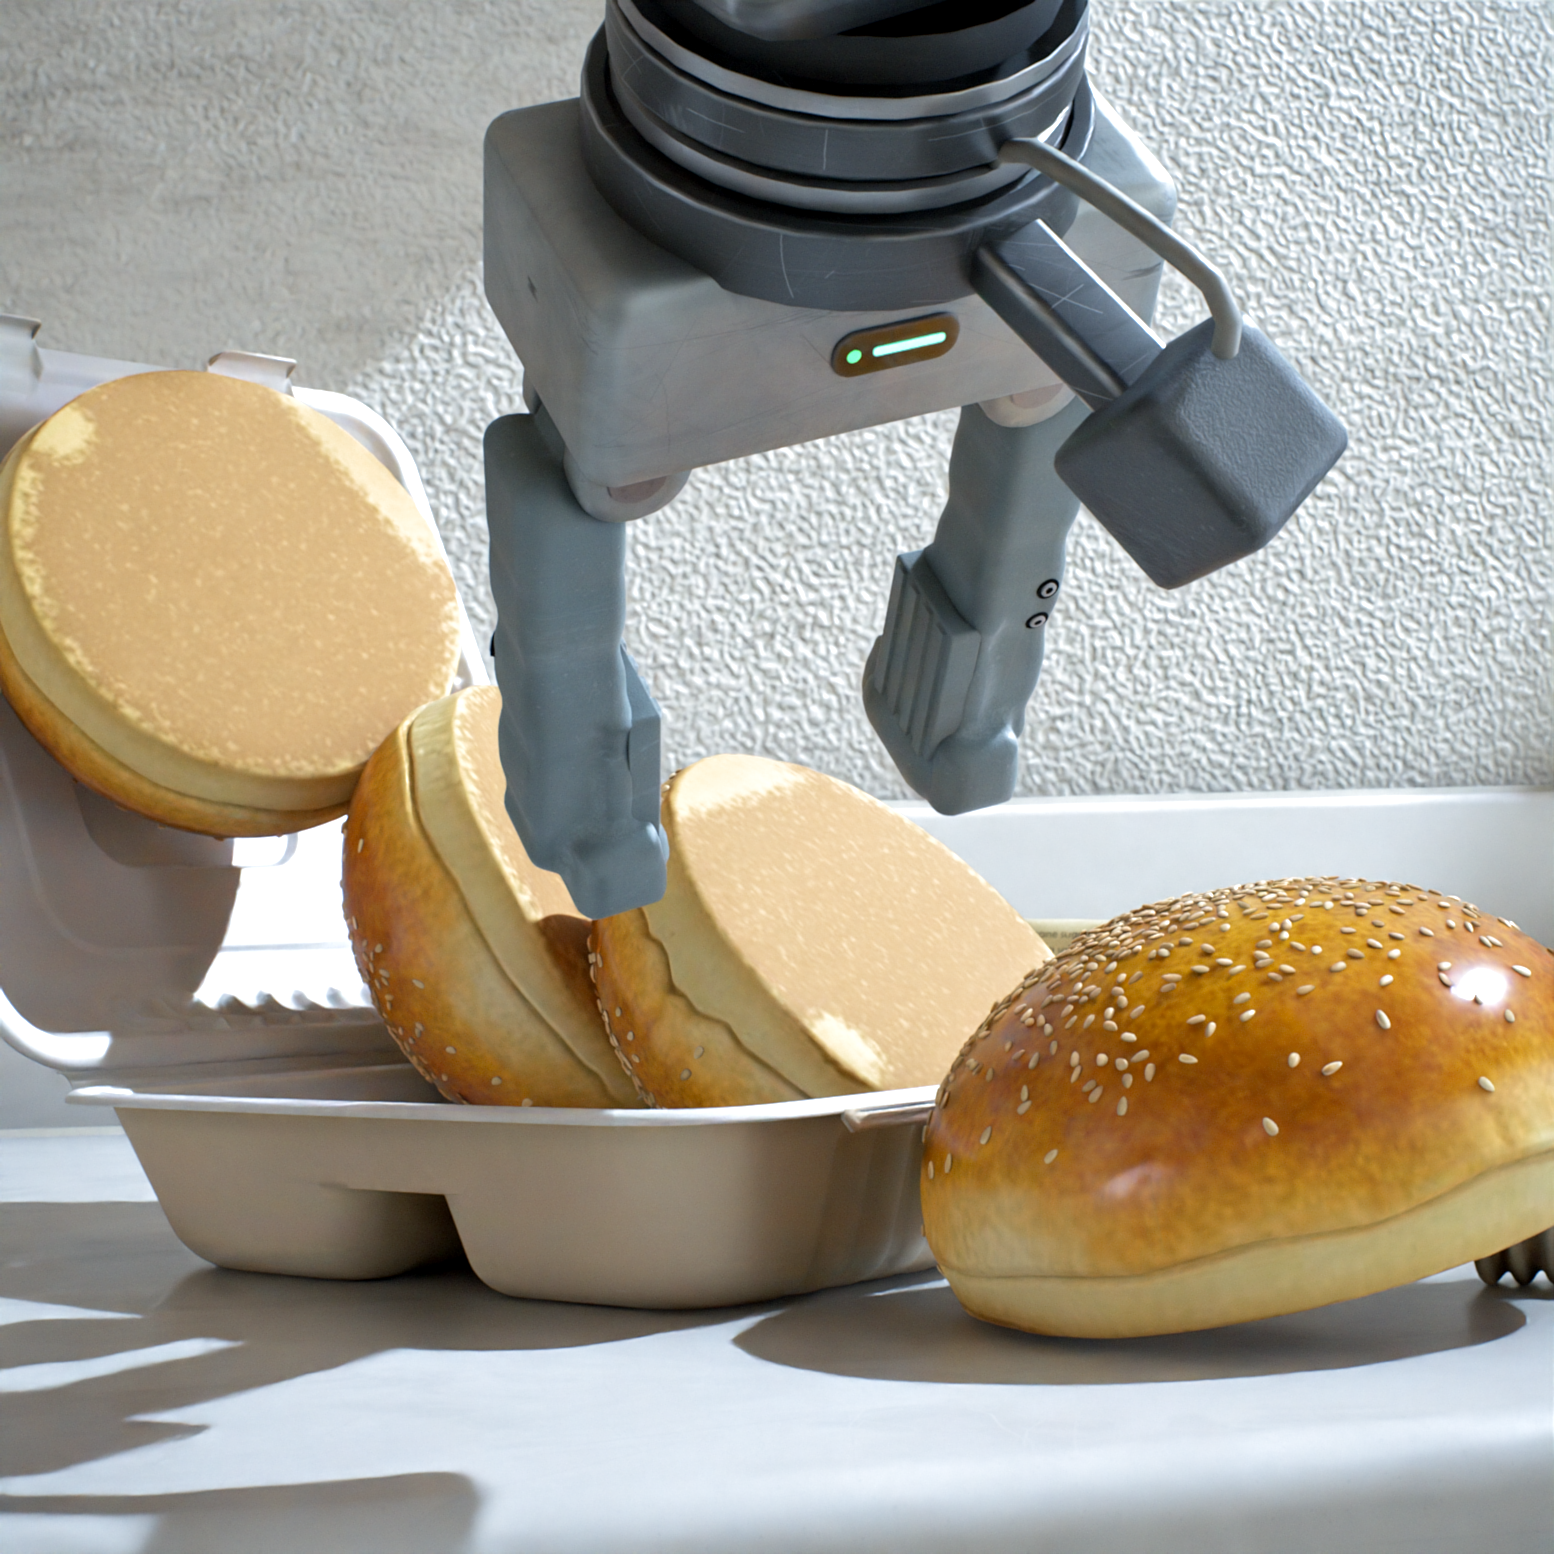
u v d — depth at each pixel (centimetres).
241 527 60.0
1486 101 104.5
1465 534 103.1
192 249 93.2
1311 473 34.4
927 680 46.8
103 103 92.8
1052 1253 39.0
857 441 98.1
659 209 36.0
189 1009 59.6
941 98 34.3
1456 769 102.5
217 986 60.8
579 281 36.2
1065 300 35.7
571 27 96.7
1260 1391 35.3
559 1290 45.6
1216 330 33.7
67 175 92.4
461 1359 40.3
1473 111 104.4
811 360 37.8
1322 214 102.6
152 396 60.5
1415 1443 32.5
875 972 51.5
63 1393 37.7
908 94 34.9
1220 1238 37.6
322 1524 29.7
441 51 95.6
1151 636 100.1
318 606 60.0
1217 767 100.3
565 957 53.8
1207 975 39.6
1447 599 102.8
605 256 36.3
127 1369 39.8
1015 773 48.0
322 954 63.6
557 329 37.4
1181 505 34.2
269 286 93.8
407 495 63.2
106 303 92.5
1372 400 102.6
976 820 95.9
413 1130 46.6
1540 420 104.2
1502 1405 33.4
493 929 53.5
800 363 37.8
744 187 35.5
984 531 44.7
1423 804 99.7
